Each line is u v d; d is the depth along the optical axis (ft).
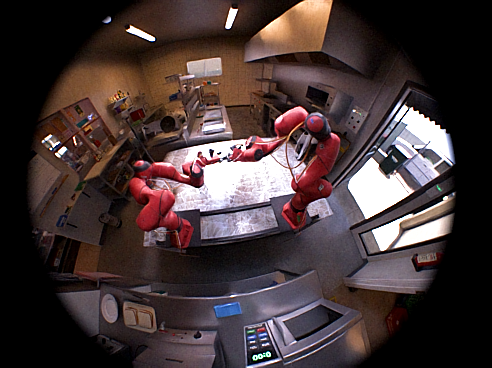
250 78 11.766
